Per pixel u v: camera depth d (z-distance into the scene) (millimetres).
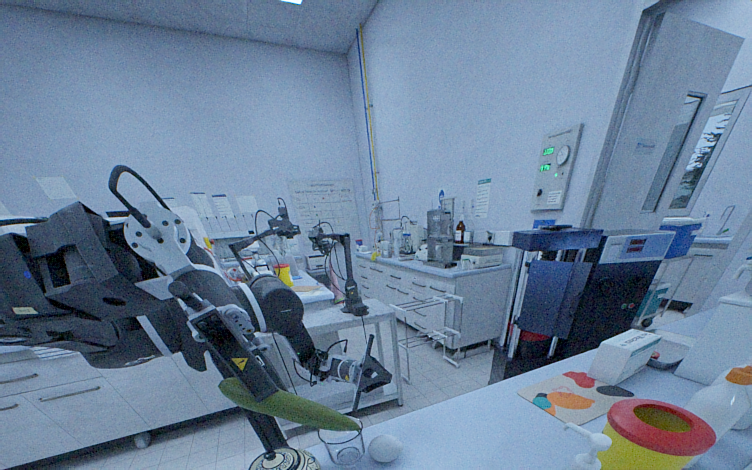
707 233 3747
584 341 1890
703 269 3511
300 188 4593
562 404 722
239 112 3856
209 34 3404
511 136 2229
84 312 319
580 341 1890
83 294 267
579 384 798
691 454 361
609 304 1727
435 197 3311
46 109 3194
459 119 2624
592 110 1714
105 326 411
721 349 711
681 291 3768
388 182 4156
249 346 322
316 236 1744
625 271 1603
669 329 1103
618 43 1517
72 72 3141
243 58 3619
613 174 1827
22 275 255
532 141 2096
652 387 769
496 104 2251
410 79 3025
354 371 584
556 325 1664
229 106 3787
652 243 1499
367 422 2198
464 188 2857
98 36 3093
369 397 2220
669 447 362
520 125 2136
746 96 3139
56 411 1701
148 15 3049
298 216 4787
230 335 270
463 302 2615
